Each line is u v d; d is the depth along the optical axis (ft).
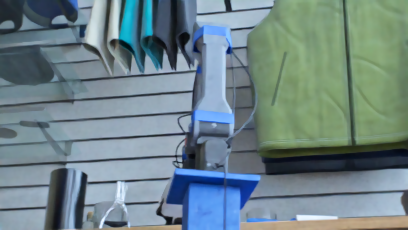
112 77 8.020
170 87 7.790
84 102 7.921
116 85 7.941
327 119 6.234
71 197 6.088
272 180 7.057
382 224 5.322
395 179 6.814
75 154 7.637
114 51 6.888
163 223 7.074
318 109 6.295
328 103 6.303
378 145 6.207
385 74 6.333
